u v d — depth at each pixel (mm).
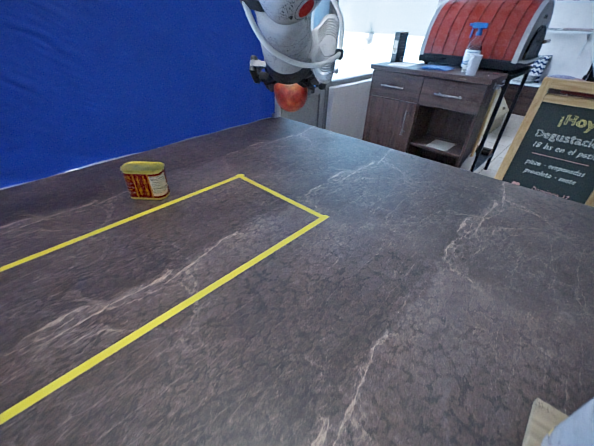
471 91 1802
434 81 1918
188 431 353
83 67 838
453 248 640
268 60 433
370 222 715
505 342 457
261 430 355
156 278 553
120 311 491
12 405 372
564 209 780
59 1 749
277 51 387
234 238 655
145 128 1020
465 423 365
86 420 360
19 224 683
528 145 1823
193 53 1039
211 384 398
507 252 633
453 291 540
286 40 365
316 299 519
